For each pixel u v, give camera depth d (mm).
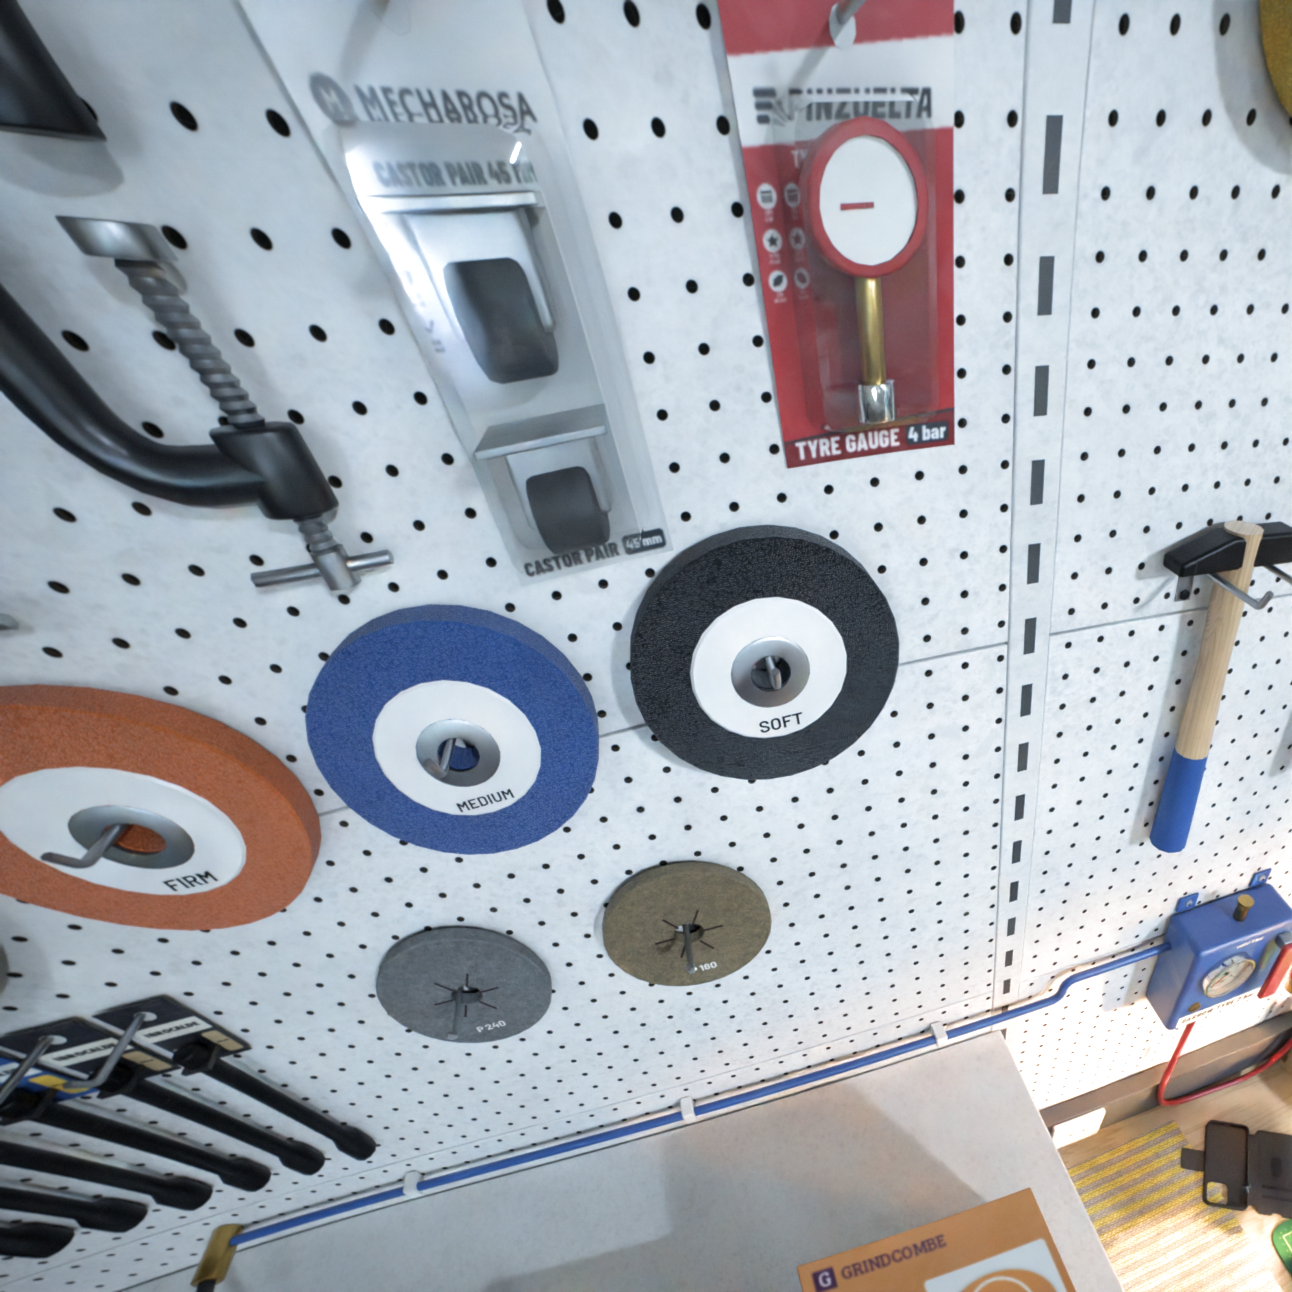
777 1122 734
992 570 415
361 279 234
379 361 250
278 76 203
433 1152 629
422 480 282
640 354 280
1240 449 405
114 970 387
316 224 222
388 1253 632
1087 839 622
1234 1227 971
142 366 232
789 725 410
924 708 470
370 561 280
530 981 493
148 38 194
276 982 434
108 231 197
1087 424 368
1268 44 265
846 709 417
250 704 316
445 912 447
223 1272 578
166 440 245
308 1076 504
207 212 215
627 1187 685
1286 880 803
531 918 477
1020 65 252
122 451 227
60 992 386
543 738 362
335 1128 536
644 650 350
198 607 283
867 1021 706
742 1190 683
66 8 188
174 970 401
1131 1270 941
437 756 343
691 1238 649
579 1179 690
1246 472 418
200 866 334
